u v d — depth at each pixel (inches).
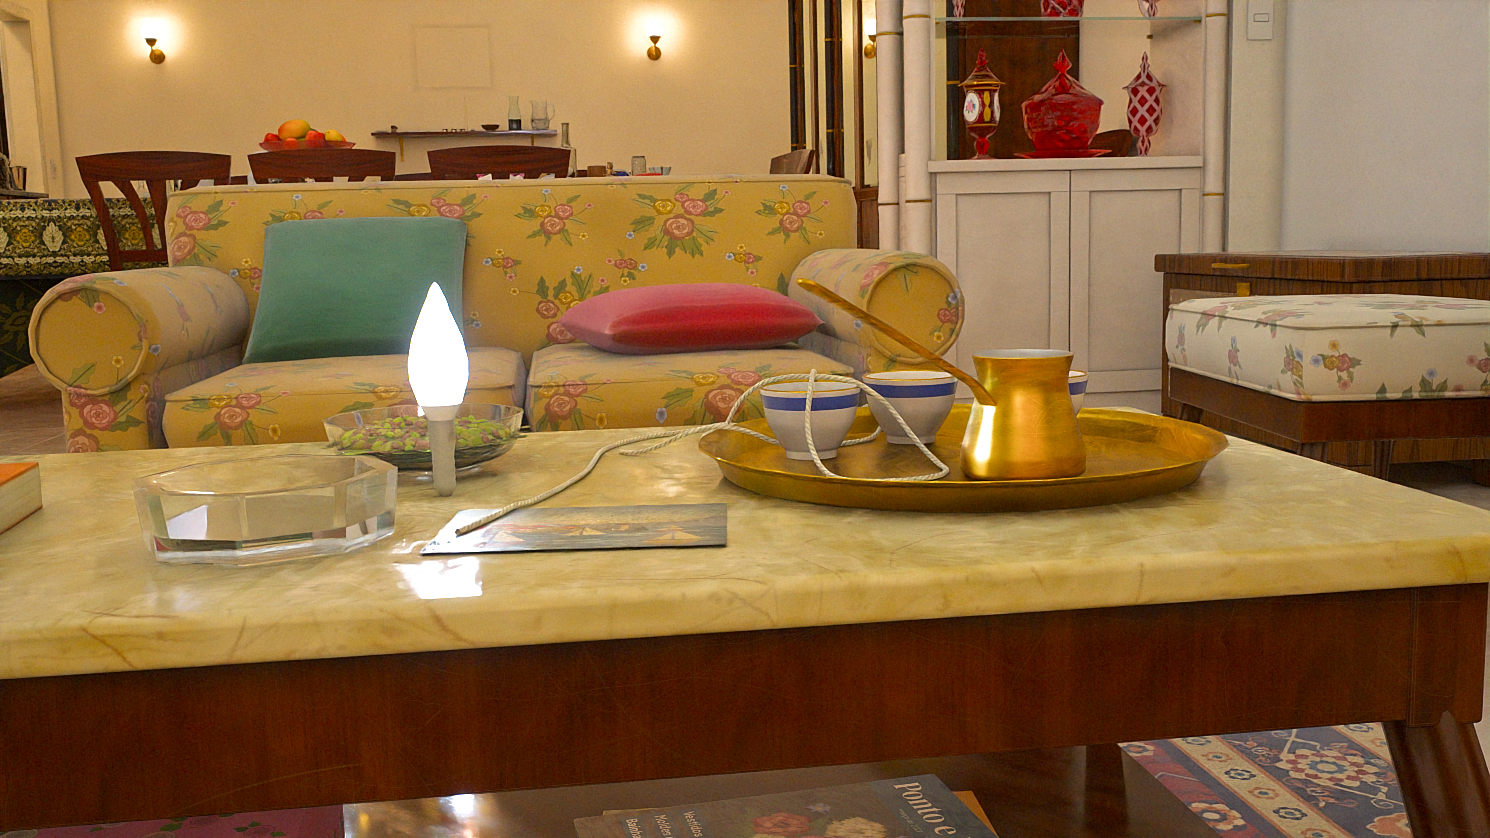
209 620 22.75
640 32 398.84
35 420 190.12
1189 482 31.48
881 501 29.44
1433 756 27.36
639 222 95.17
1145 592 25.00
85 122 380.77
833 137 307.47
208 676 23.86
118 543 28.36
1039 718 26.18
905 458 35.74
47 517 31.35
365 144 392.02
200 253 91.38
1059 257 155.32
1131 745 60.34
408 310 84.96
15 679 23.41
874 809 38.34
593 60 397.97
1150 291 157.78
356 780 24.46
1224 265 127.81
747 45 403.64
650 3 398.19
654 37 393.50
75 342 69.63
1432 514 27.93
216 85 384.36
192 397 70.24
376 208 92.95
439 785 24.69
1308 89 150.79
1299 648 26.76
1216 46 153.85
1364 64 140.29
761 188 97.03
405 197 93.53
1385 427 73.62
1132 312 157.79
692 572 24.68
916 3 148.72
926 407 37.23
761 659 25.24
